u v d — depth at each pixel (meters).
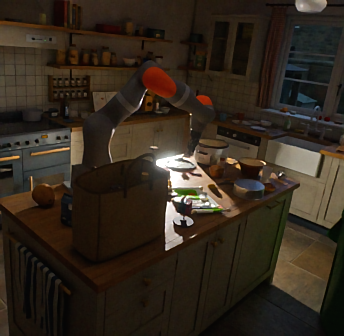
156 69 1.802
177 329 1.938
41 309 1.656
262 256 2.561
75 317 1.514
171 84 1.841
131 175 1.648
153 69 1.799
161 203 1.554
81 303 1.454
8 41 2.845
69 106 3.991
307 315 2.574
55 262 1.534
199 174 2.518
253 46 4.161
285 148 3.783
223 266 2.128
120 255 1.492
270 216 2.442
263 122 4.260
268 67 4.319
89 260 1.438
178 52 5.030
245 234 2.204
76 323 1.518
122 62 4.362
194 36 4.853
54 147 3.312
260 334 2.357
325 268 3.171
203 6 4.904
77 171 1.939
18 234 1.763
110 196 1.341
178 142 4.673
